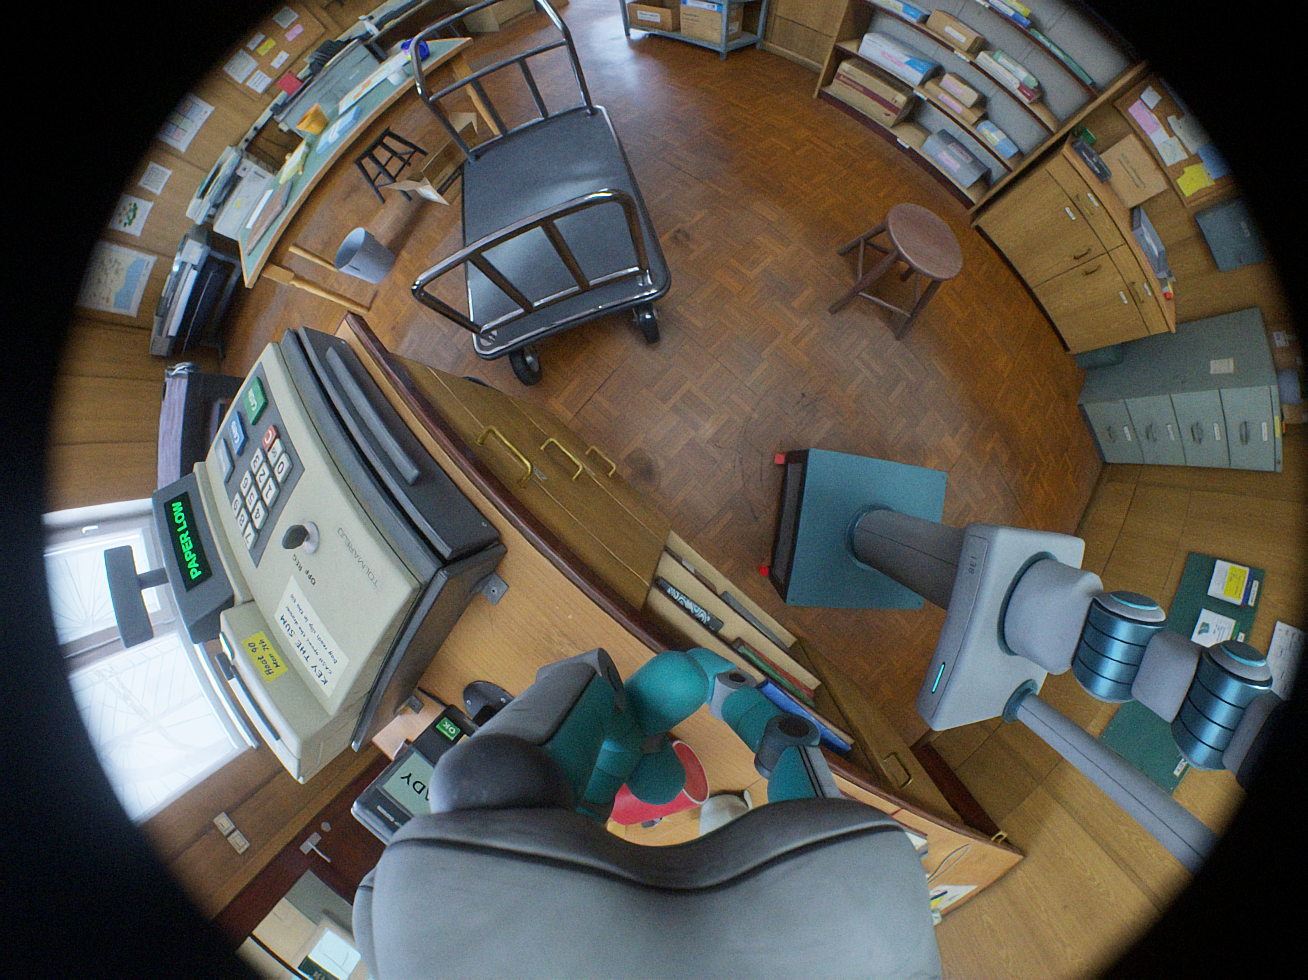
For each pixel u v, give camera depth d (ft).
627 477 4.165
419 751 0.654
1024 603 1.066
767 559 4.202
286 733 0.434
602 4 3.050
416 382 1.426
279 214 1.495
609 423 4.116
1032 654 0.979
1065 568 0.967
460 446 1.129
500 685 1.151
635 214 2.012
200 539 0.449
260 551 0.593
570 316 3.092
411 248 3.936
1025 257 3.124
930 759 3.818
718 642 2.061
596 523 1.968
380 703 0.830
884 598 3.204
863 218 3.751
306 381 0.726
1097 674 0.596
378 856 2.106
